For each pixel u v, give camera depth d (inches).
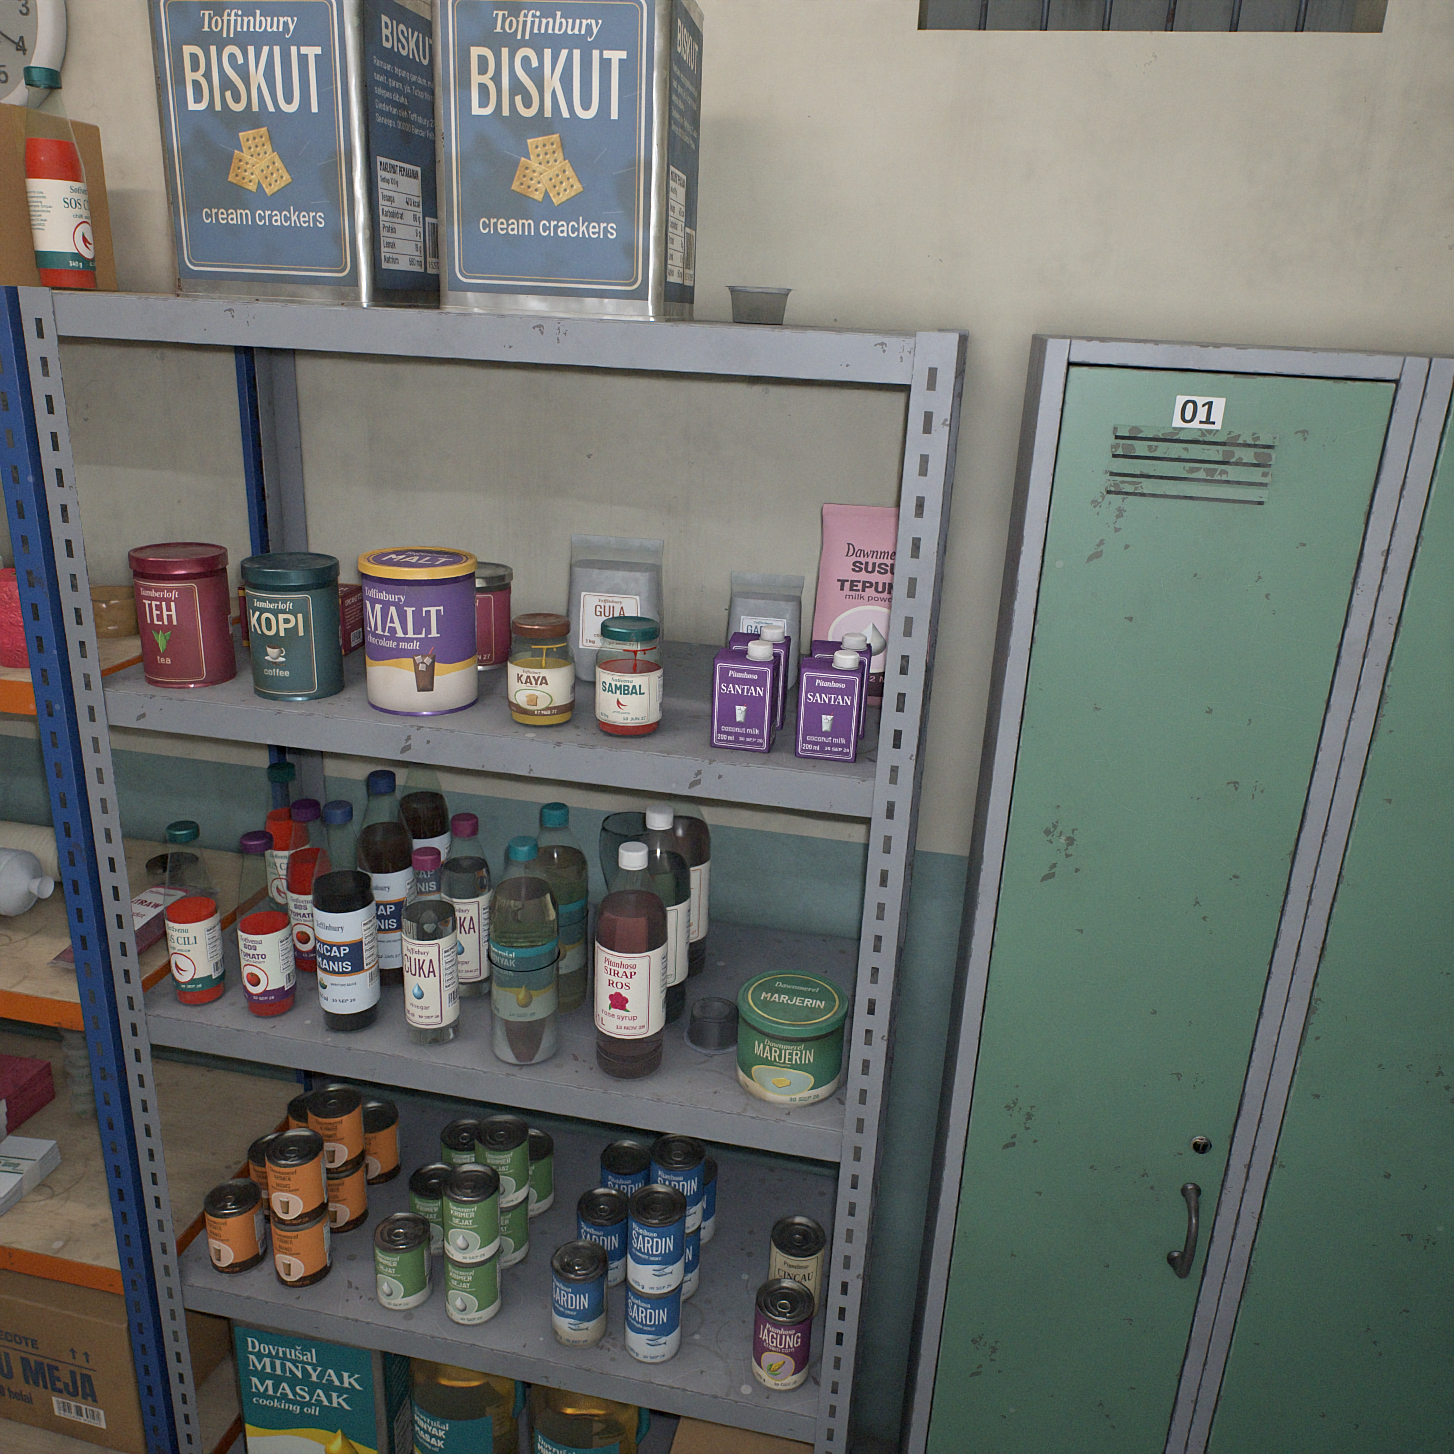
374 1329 62.67
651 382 62.09
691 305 54.89
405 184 51.07
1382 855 44.33
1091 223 55.70
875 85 55.73
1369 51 51.49
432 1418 66.91
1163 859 46.07
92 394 68.76
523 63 45.22
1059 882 47.22
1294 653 42.74
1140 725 44.65
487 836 72.58
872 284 58.45
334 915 56.00
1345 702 42.91
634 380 62.24
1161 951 47.25
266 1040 58.06
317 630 52.87
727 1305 64.84
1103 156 54.75
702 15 51.23
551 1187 70.90
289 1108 72.64
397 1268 62.47
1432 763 42.95
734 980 64.57
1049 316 57.29
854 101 56.12
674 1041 58.94
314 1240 63.91
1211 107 53.30
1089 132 54.56
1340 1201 49.04
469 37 45.15
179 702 53.04
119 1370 70.86
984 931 48.52
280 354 65.54
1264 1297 51.17
